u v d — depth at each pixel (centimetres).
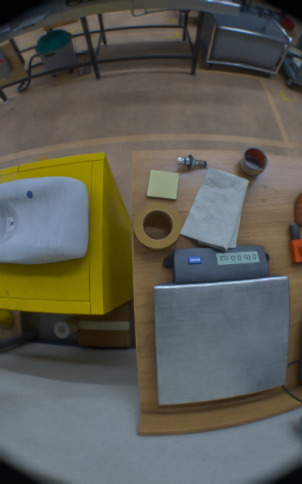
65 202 54.1
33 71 185.4
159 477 26.9
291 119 170.7
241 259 56.2
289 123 169.7
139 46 187.9
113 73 179.3
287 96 176.3
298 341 55.6
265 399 51.1
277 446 30.1
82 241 56.1
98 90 175.2
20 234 57.4
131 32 194.6
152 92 173.8
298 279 58.7
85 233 57.3
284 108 173.0
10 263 60.9
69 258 55.1
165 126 167.0
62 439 37.7
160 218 61.7
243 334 50.6
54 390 66.0
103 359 108.5
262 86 177.6
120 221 98.9
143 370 55.1
